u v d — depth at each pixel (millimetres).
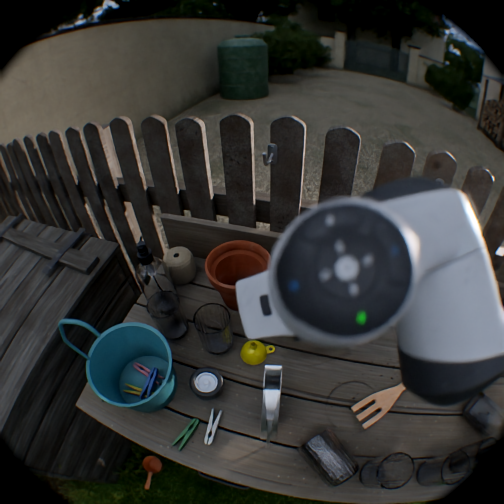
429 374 150
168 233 702
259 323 276
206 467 375
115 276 801
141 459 943
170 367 412
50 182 932
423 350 157
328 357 536
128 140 661
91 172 800
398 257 121
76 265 683
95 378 406
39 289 646
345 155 530
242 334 574
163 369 511
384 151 491
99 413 434
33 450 435
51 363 558
